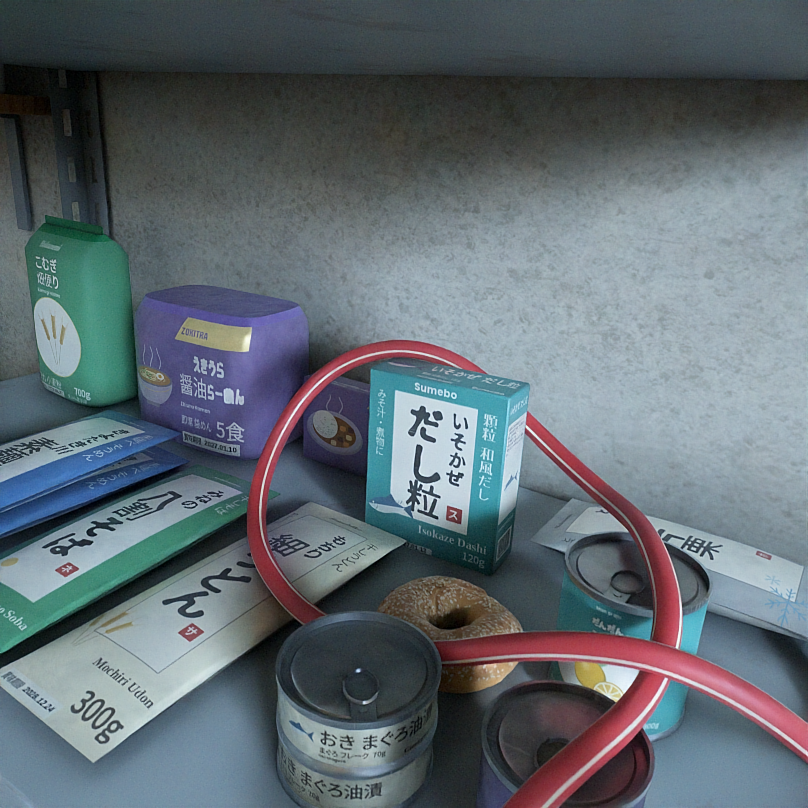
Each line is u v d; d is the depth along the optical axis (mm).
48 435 591
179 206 798
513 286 610
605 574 385
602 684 373
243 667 417
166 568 504
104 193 851
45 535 499
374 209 664
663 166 522
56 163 893
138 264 861
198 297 684
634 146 529
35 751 356
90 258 711
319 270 717
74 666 388
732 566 480
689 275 532
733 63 383
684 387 556
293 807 334
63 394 778
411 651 355
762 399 528
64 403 777
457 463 501
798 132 473
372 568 517
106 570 467
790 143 477
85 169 858
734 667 438
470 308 637
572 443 619
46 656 396
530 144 570
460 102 592
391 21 296
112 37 422
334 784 321
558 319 596
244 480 606
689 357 548
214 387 640
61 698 372
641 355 567
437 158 616
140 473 603
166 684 380
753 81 479
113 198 854
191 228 797
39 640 430
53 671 386
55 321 750
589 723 303
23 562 466
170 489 567
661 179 525
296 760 328
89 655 394
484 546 509
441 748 370
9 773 343
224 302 671
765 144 485
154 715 366
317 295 726
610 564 394
